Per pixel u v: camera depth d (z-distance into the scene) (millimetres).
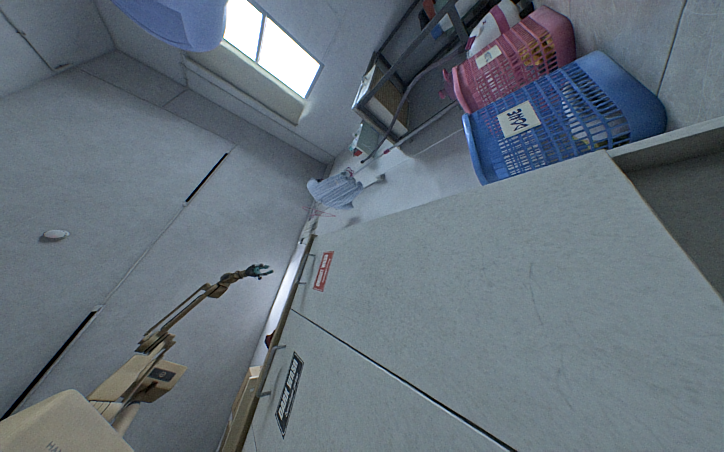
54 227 1396
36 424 285
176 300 1705
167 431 1471
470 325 200
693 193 165
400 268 315
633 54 257
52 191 1434
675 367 111
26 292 1255
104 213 1571
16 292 1233
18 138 1401
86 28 1635
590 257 156
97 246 1500
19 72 1420
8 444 250
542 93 363
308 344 430
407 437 199
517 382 156
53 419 305
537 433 137
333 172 2855
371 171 1724
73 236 1439
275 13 1516
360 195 1672
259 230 2355
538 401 144
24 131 1427
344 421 267
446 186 914
